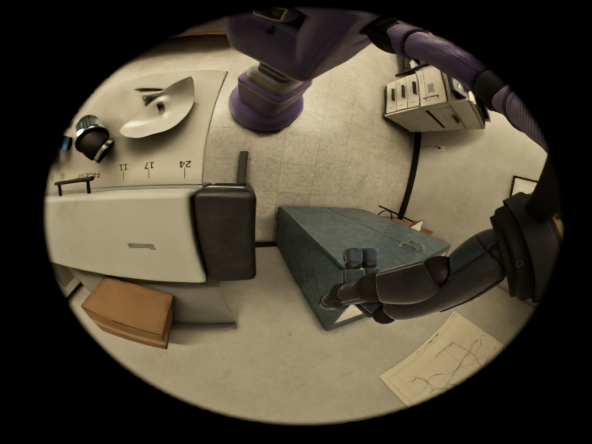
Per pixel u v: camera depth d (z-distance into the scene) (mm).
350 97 1072
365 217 1207
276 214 1331
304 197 1361
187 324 391
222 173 1030
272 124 880
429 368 200
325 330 519
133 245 179
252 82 484
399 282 61
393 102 1035
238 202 238
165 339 202
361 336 474
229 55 528
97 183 149
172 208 194
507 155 554
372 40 112
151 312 221
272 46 182
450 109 637
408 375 200
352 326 543
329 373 279
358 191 1552
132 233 173
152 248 198
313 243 664
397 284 61
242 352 346
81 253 110
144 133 157
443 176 1318
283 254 1156
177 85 132
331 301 89
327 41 127
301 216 1017
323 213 1177
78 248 105
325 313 534
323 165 1297
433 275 51
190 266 241
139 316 182
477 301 535
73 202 85
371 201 1680
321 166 1294
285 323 548
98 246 137
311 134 1138
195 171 252
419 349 329
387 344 405
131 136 138
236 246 268
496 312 349
